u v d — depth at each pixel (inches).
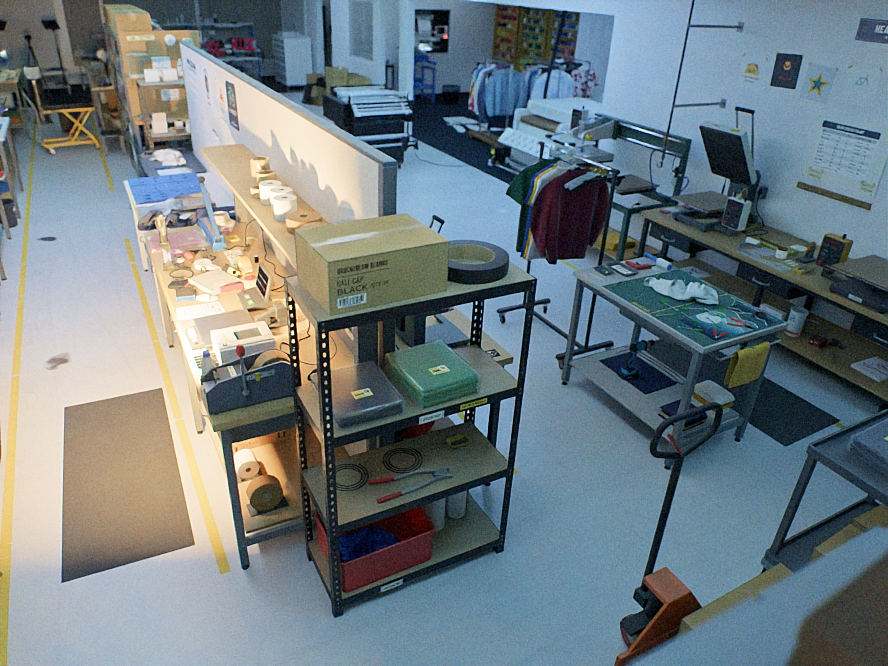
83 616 112.15
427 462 118.93
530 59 559.27
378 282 89.03
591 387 181.91
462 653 109.09
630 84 262.51
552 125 338.83
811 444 108.39
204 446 153.76
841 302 170.53
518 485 145.97
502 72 397.08
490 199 329.58
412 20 419.66
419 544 117.66
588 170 180.51
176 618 112.76
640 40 253.26
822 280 180.52
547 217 179.95
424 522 121.49
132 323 204.56
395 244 89.78
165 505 136.29
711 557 129.18
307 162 130.92
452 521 130.34
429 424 149.77
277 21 646.00
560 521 136.68
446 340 131.09
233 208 196.42
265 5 634.21
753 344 206.88
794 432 166.40
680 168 238.19
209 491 140.67
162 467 146.62
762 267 189.83
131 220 285.84
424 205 317.36
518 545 130.52
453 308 146.58
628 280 163.46
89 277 233.10
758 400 178.81
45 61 565.65
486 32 594.55
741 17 213.22
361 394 101.17
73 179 337.03
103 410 164.24
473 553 124.96
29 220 282.12
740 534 134.84
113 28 316.75
